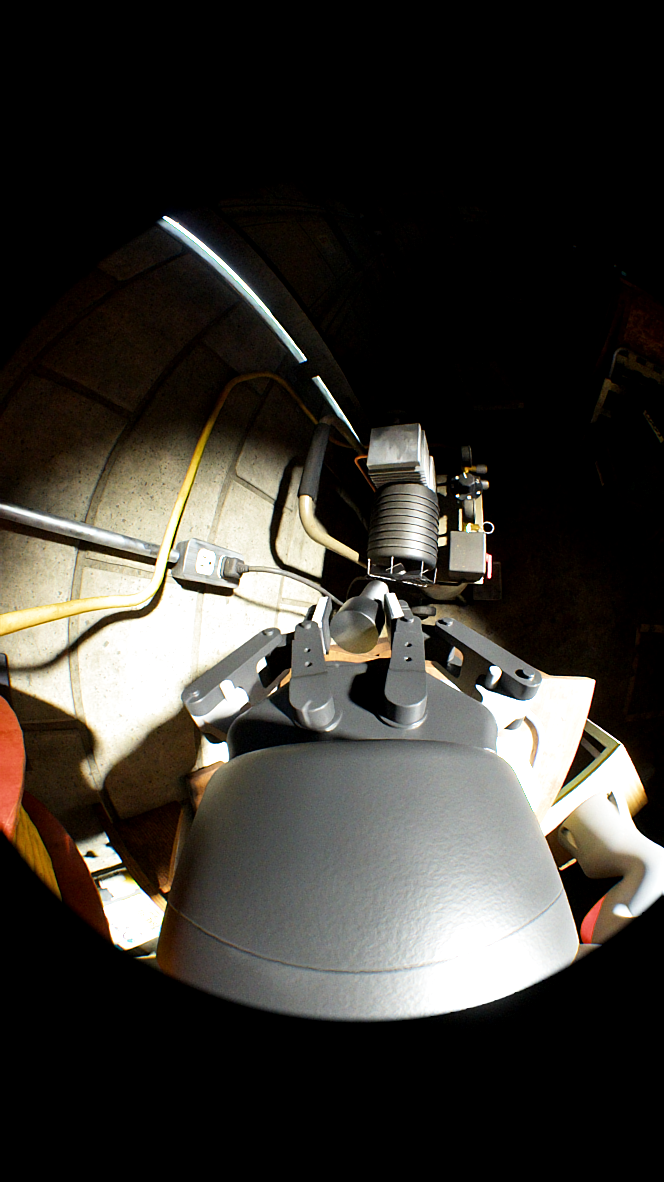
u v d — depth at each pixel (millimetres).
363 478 899
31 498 70
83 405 88
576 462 973
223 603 378
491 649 86
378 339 852
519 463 1136
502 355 1184
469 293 1343
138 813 163
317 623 119
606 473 679
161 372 166
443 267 1028
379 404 894
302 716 58
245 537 410
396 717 59
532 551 1083
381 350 916
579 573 958
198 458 263
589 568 932
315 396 526
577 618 943
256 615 457
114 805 131
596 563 914
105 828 80
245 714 64
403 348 1437
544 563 1050
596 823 197
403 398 1409
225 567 311
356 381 554
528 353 1079
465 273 1015
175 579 291
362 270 462
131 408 154
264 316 268
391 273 806
